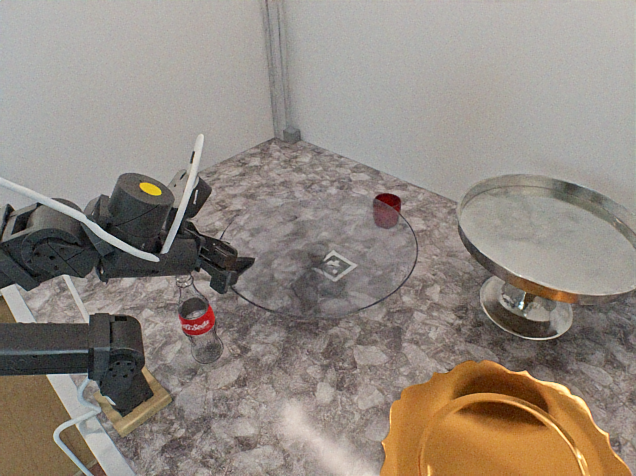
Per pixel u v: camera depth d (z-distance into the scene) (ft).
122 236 1.410
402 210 3.243
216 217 3.257
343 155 3.954
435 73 2.913
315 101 3.871
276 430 1.906
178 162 3.633
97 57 2.784
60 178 2.939
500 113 2.723
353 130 3.717
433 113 3.080
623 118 2.212
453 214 3.180
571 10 2.140
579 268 1.912
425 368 2.139
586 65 2.222
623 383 1.987
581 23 2.137
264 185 3.601
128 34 2.871
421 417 1.894
